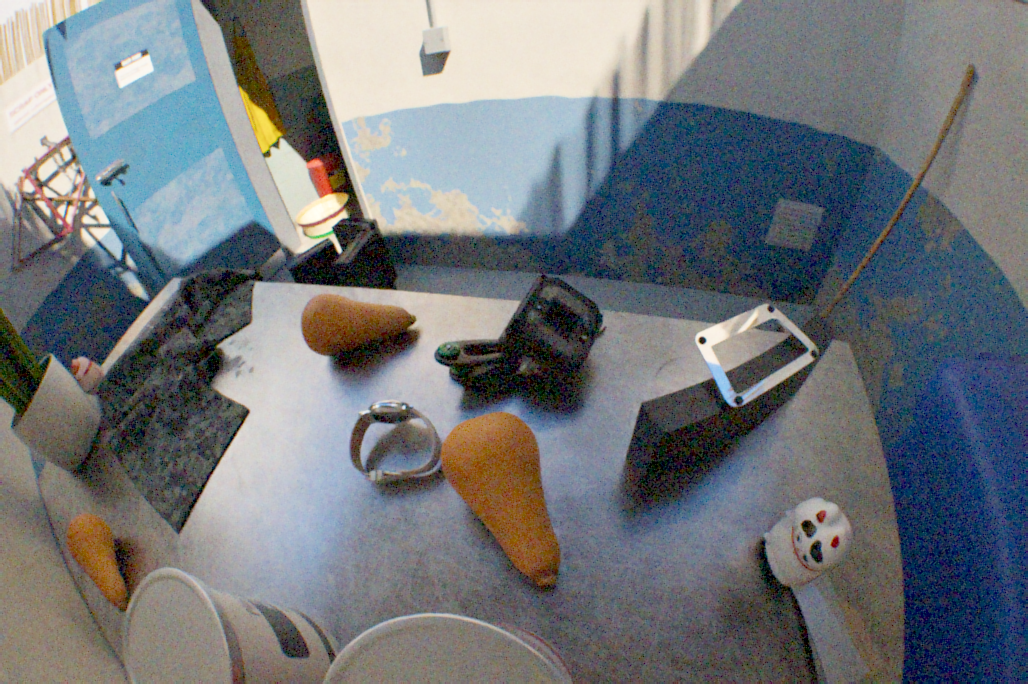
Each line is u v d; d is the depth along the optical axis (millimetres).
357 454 280
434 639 112
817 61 813
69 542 135
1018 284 360
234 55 1487
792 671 148
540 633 195
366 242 1525
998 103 295
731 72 960
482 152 1419
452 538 243
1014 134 276
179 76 1028
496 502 214
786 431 274
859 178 1045
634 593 208
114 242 1421
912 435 343
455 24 1033
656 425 207
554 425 302
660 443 211
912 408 341
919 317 766
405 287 1853
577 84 1139
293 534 241
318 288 463
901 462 357
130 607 91
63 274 1043
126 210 1006
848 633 144
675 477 262
